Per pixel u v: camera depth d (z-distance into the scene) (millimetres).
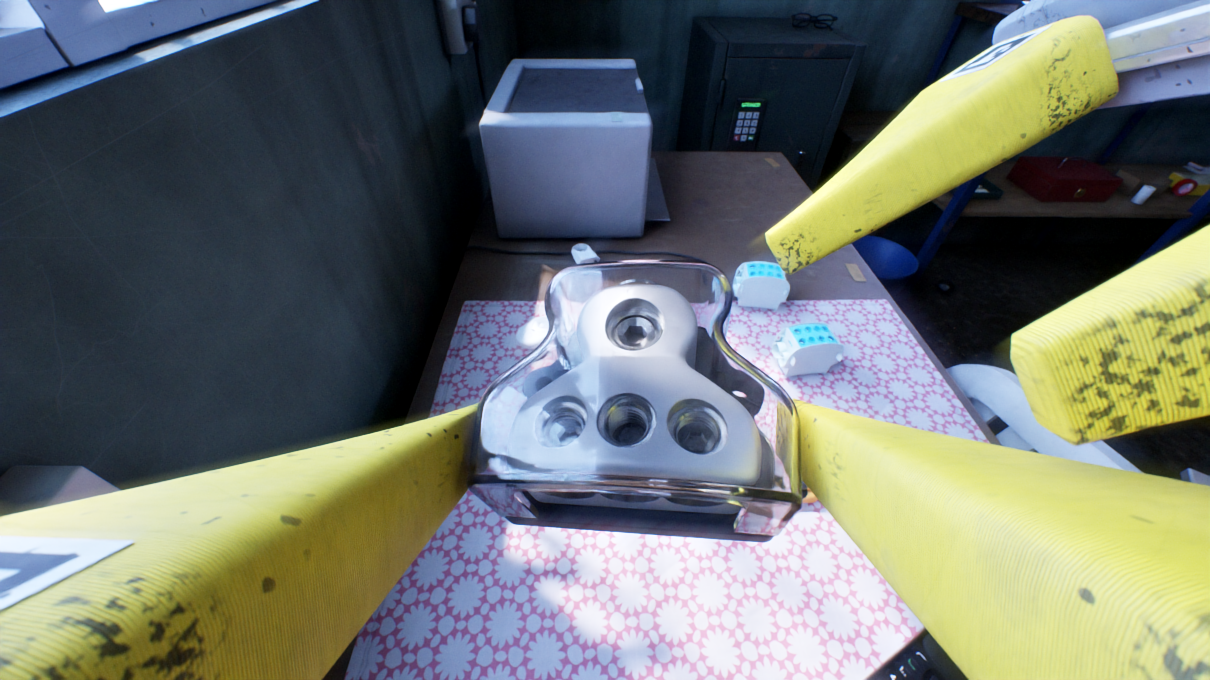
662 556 377
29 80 218
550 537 388
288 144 359
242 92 311
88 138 213
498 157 626
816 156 1408
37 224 193
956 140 112
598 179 651
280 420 350
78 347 209
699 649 330
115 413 226
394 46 557
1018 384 480
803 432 87
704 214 795
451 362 534
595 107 655
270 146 339
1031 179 1593
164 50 261
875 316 600
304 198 380
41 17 215
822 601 353
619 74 784
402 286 580
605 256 698
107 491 192
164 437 253
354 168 461
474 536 388
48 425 197
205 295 281
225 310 297
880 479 60
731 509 92
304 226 380
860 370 530
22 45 209
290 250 362
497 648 329
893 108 1680
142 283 240
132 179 235
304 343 380
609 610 348
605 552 379
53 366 199
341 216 437
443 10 707
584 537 388
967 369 534
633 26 1486
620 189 663
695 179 895
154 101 246
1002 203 1550
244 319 313
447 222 765
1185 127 1733
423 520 70
